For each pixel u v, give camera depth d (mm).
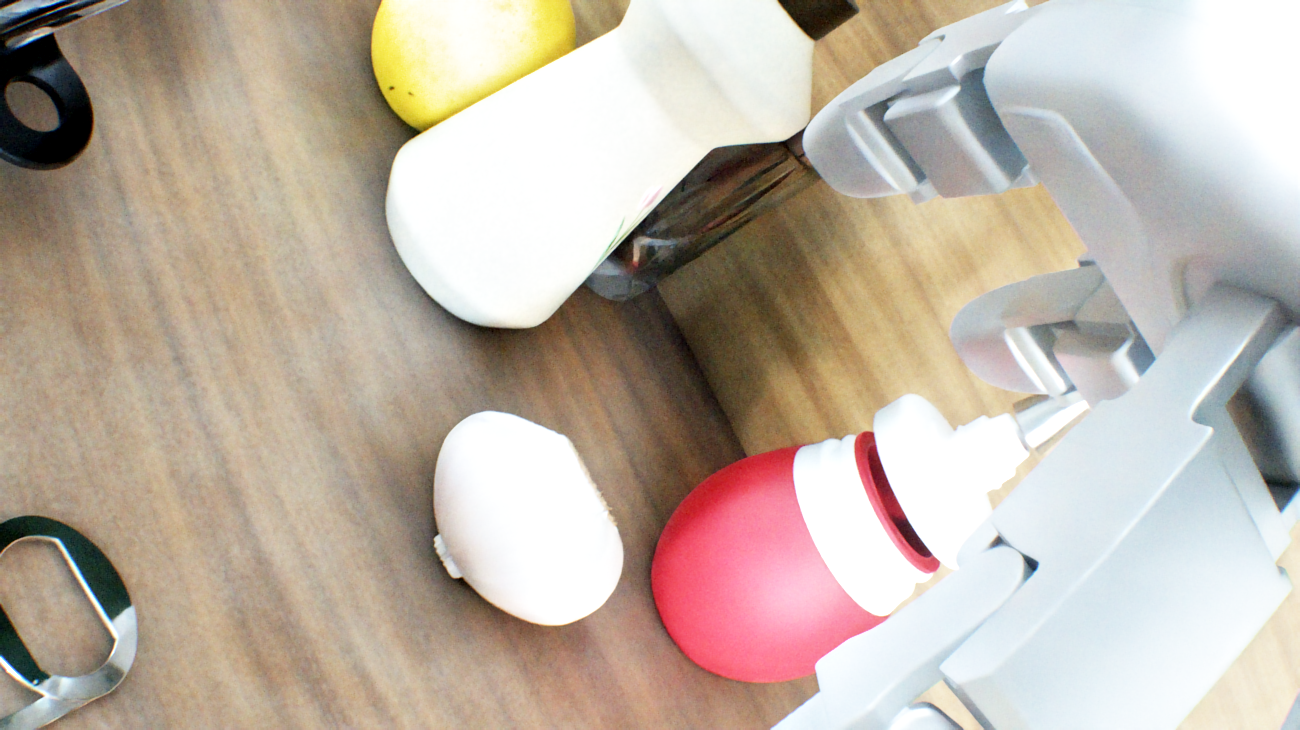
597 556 269
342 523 268
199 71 314
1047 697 98
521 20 362
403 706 249
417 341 335
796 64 312
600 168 325
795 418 470
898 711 107
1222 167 106
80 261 239
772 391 475
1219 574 101
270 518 249
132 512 216
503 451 269
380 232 350
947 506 310
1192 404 105
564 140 324
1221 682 378
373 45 379
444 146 340
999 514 118
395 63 368
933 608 112
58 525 195
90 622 192
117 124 272
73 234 241
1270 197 99
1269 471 115
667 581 349
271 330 284
